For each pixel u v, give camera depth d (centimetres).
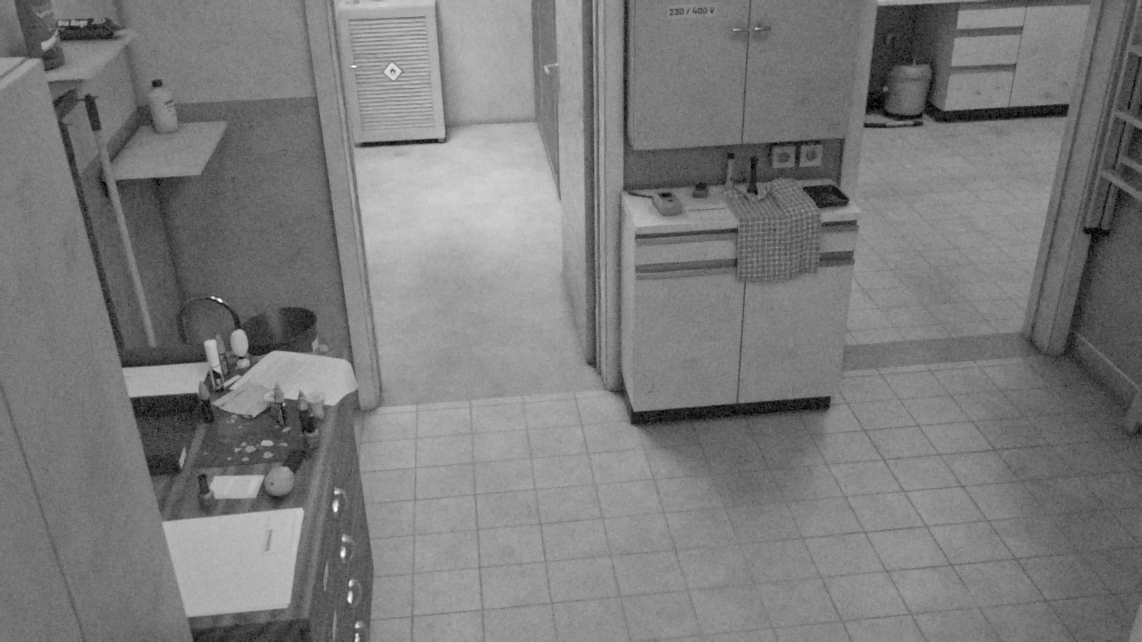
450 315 480.4
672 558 331.4
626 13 352.0
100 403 152.6
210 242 374.3
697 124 354.8
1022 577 320.0
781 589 317.9
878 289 493.2
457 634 304.8
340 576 243.4
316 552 209.3
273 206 370.5
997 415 397.9
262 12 339.2
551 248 543.5
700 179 383.4
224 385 264.2
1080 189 403.0
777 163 378.4
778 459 376.5
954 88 693.2
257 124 356.2
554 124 599.6
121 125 329.5
